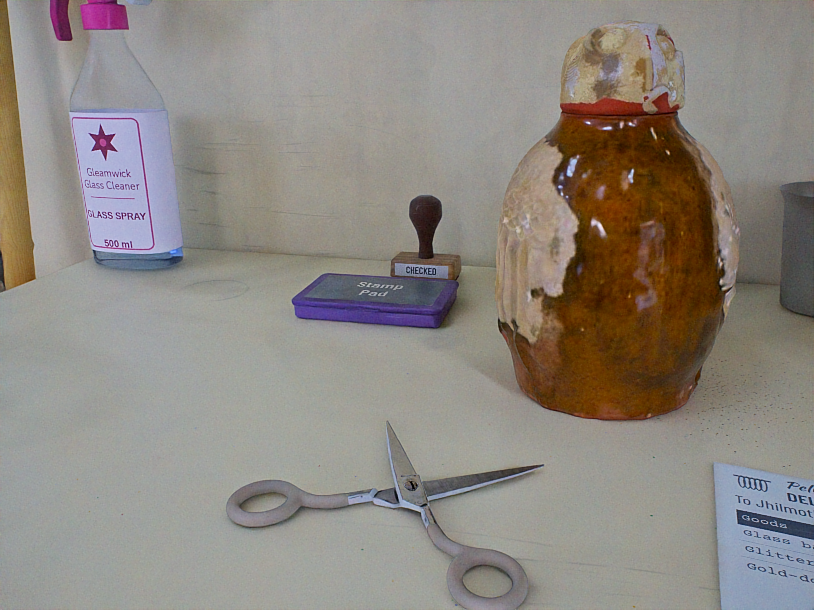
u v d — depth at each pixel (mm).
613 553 271
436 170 622
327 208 661
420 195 582
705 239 338
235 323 509
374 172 638
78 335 493
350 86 620
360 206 651
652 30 340
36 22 686
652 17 540
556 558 269
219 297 564
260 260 663
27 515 301
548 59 569
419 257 592
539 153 361
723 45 533
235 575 264
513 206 365
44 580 264
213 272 629
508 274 368
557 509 298
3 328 508
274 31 624
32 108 716
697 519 290
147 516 298
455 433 357
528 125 589
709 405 381
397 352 455
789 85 530
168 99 672
